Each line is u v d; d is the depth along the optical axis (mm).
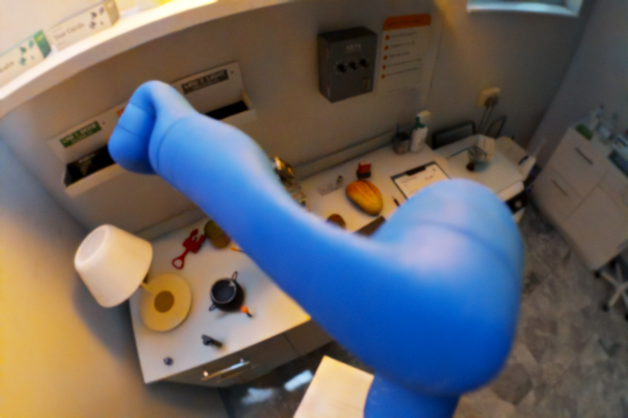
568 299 1445
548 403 1071
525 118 1732
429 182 1031
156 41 534
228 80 683
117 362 640
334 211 984
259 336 738
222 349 717
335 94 784
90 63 333
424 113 1007
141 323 762
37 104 473
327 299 125
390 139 1154
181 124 215
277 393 1347
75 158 612
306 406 612
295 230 132
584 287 1467
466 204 129
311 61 755
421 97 1067
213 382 1061
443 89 1089
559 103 1713
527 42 1091
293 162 1025
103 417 453
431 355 96
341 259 116
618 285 1326
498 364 86
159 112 233
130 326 818
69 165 576
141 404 631
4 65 295
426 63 939
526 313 1455
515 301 94
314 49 729
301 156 1020
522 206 1141
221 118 696
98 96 550
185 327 757
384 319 105
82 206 728
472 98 1232
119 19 397
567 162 1499
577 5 1054
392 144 1175
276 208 141
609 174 1199
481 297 88
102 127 600
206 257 901
